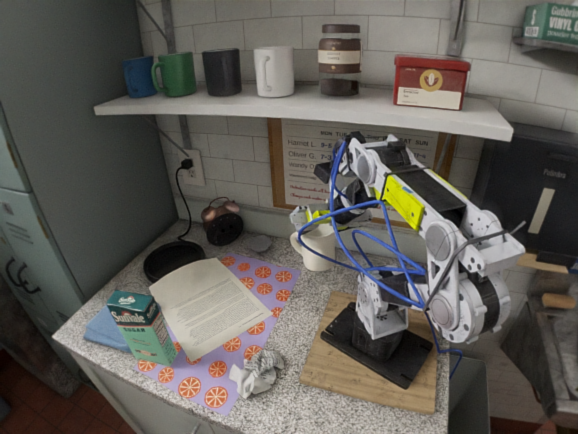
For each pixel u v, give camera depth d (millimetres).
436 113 516
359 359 617
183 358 650
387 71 683
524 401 1087
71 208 727
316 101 593
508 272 835
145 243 1011
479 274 336
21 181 590
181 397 575
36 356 1196
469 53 603
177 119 937
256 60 605
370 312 568
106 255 860
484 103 602
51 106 621
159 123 967
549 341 677
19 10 493
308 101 594
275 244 990
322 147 815
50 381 1289
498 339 969
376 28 641
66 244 726
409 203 395
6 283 1034
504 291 337
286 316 749
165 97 715
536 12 452
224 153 946
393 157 472
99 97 744
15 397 1349
